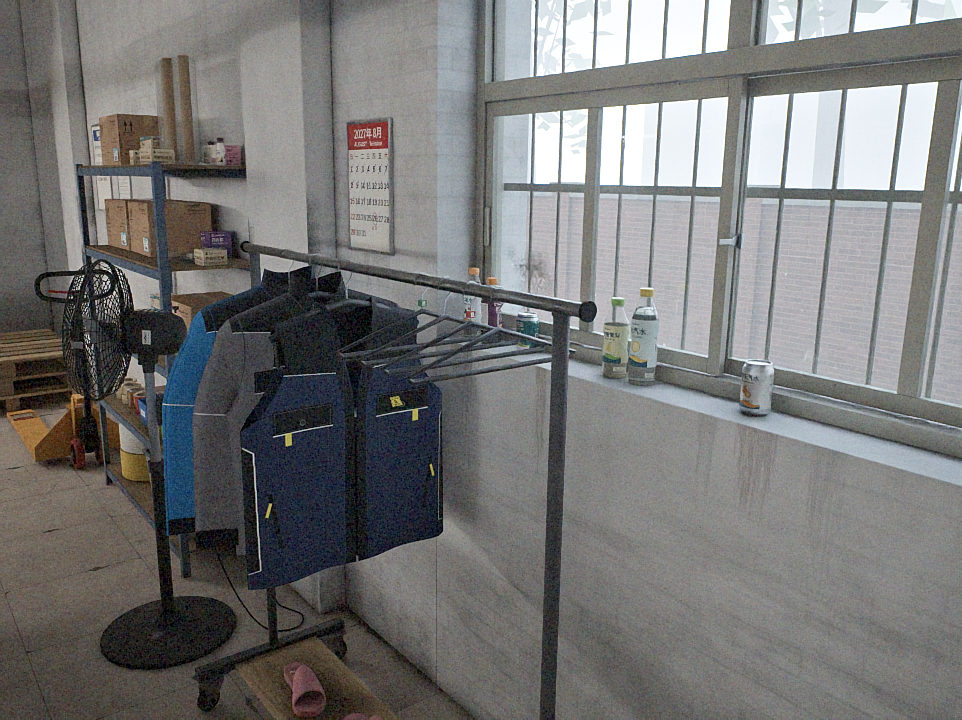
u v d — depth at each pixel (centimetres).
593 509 207.0
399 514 226.9
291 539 205.3
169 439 218.4
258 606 332.6
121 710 266.8
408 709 269.3
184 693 276.0
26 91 746.2
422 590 282.0
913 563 142.6
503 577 242.3
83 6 551.1
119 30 490.2
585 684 218.2
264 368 209.3
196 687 279.4
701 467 177.5
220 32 364.3
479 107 247.0
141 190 495.4
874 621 149.8
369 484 217.1
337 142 290.5
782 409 176.5
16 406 596.8
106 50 518.9
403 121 254.6
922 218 152.7
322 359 200.0
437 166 243.4
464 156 248.8
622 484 197.6
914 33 145.5
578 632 217.8
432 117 241.8
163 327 280.7
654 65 192.4
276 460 198.0
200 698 263.9
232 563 369.3
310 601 333.0
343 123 285.3
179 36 407.6
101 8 515.9
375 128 267.1
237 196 372.6
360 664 293.9
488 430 239.0
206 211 382.7
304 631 287.0
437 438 228.6
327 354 200.6
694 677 186.8
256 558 201.7
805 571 160.1
